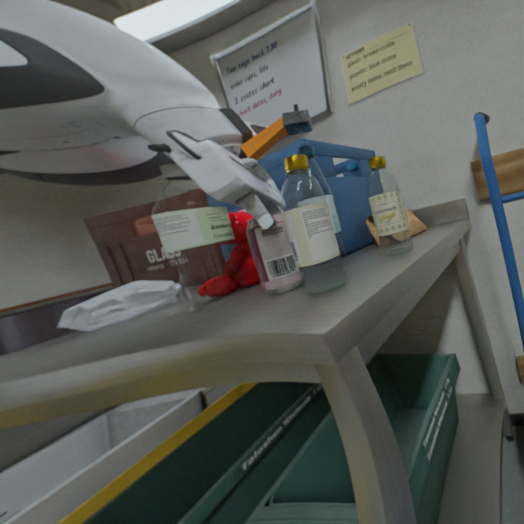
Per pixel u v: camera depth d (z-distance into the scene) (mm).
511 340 769
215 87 943
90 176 280
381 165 419
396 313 318
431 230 638
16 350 365
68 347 298
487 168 515
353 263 418
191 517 452
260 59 861
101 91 236
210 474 625
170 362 201
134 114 247
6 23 229
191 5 826
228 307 276
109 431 1056
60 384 227
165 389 255
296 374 212
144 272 605
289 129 340
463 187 750
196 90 281
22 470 947
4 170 262
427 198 776
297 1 811
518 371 776
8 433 957
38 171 264
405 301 350
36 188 1055
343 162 755
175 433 885
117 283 625
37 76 217
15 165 253
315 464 455
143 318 343
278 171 466
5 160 245
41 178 274
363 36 768
